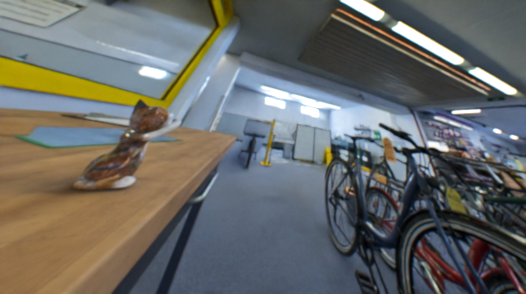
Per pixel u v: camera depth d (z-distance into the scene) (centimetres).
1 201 8.2
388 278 85.9
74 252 6.4
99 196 10.2
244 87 677.2
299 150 420.9
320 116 797.1
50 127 24.5
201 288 63.0
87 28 113.1
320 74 311.1
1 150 14.0
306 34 195.6
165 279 42.5
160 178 14.5
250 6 166.6
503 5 117.1
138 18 133.3
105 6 126.6
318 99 639.2
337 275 81.6
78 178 10.9
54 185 10.4
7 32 93.8
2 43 90.5
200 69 133.8
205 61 139.5
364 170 445.7
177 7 156.5
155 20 139.1
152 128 14.4
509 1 113.6
